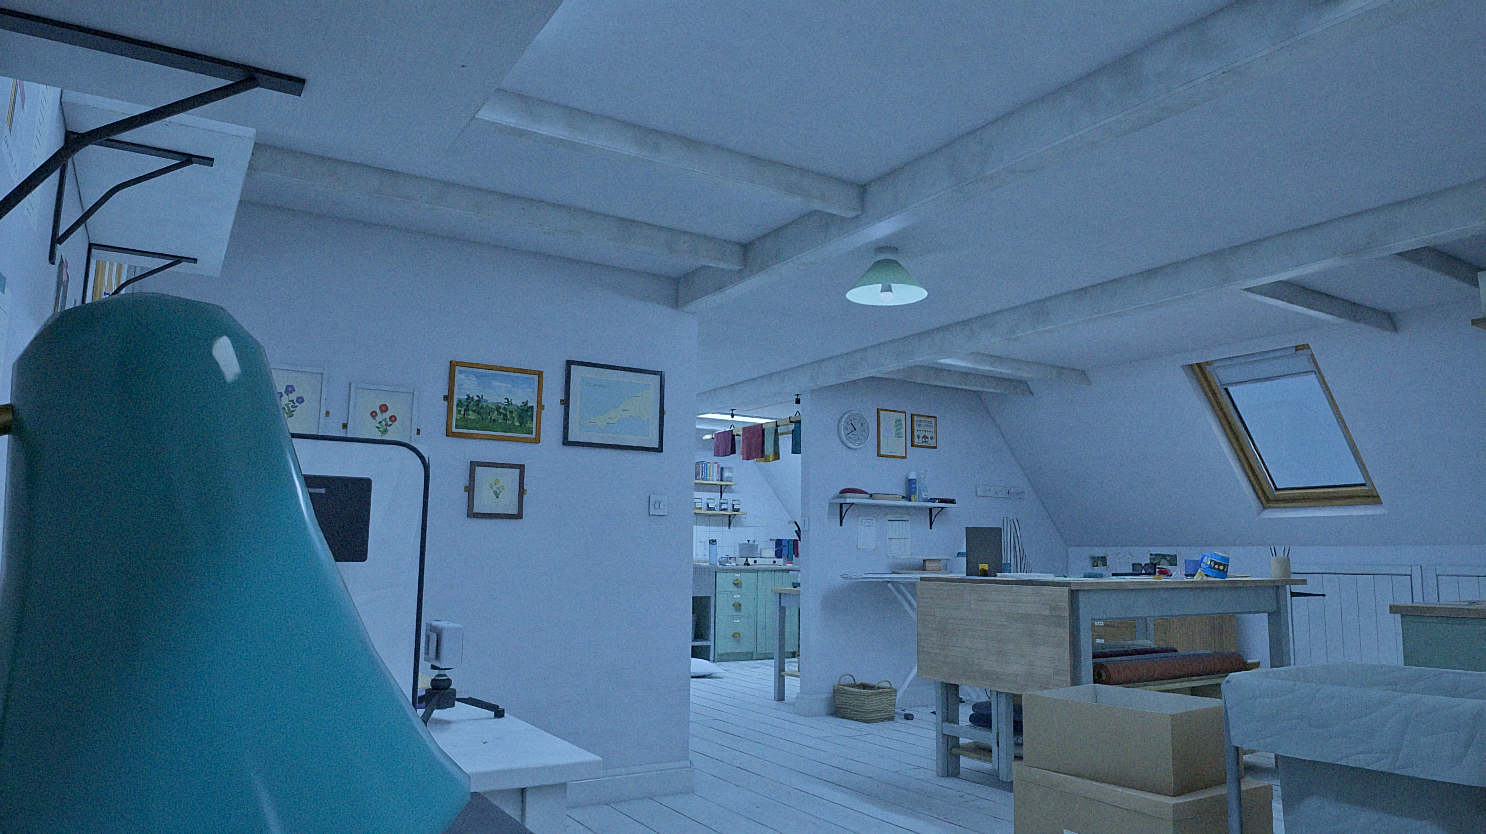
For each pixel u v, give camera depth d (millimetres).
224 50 625
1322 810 1509
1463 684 1664
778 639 6737
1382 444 5194
